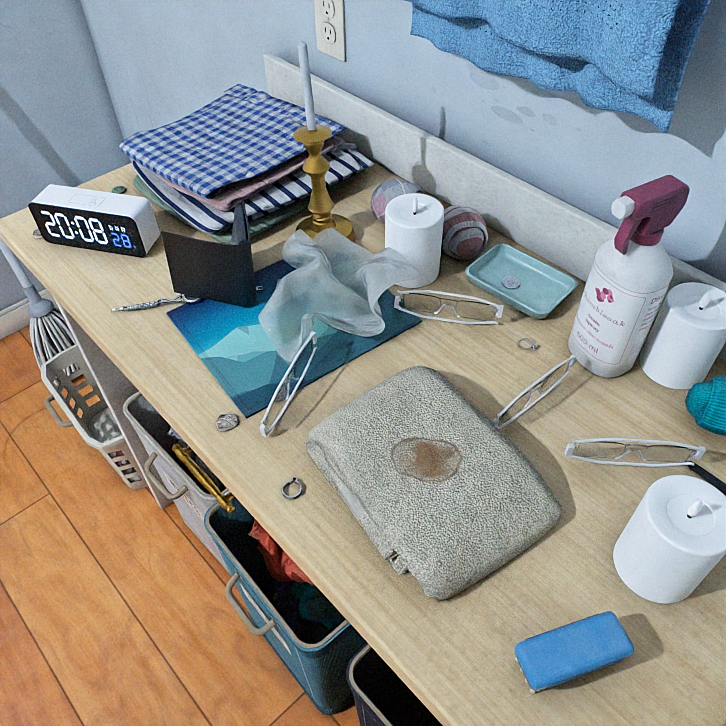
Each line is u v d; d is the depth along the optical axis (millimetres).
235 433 732
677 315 703
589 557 629
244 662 1430
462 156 937
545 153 872
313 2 1054
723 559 626
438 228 830
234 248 791
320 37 1079
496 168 915
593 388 767
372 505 622
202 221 917
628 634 581
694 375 745
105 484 1732
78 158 1956
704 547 528
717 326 691
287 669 1419
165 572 1569
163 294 886
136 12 1522
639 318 700
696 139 713
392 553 617
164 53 1526
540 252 920
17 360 2032
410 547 596
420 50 940
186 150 973
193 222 922
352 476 640
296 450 716
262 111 1051
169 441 1480
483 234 899
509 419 739
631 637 579
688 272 765
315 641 1332
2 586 1552
